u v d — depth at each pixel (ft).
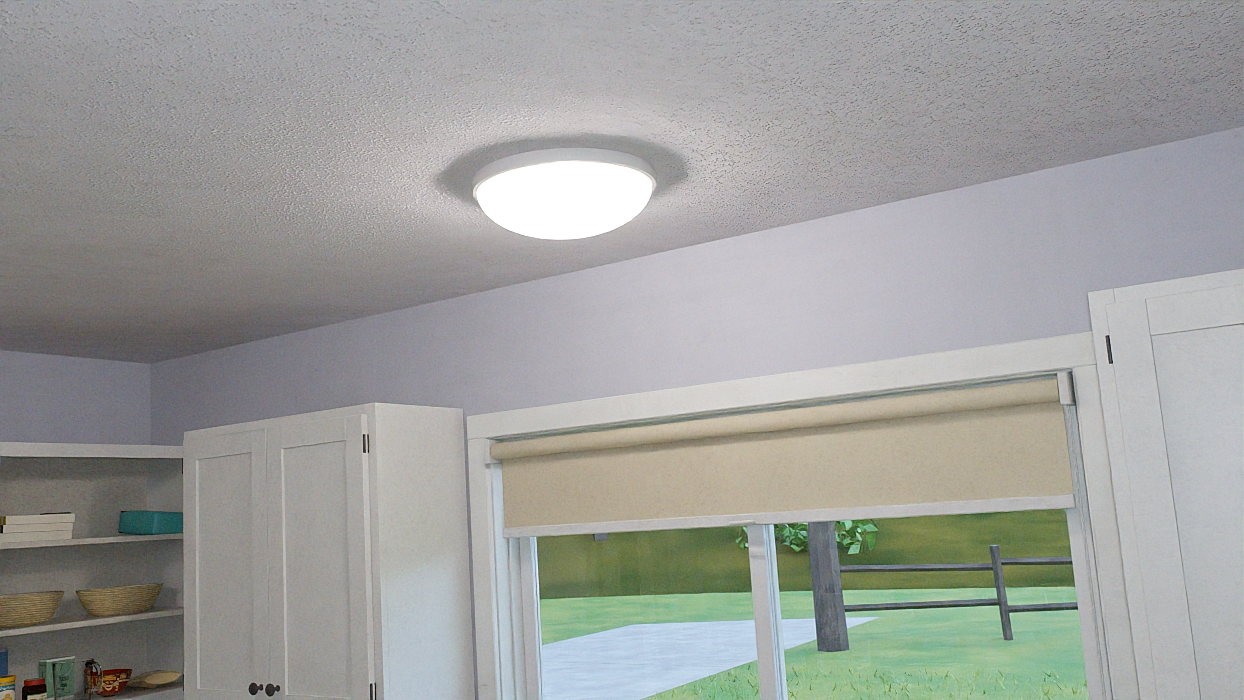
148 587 10.422
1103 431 6.206
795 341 7.412
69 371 10.860
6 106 4.662
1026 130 5.842
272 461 8.710
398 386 9.508
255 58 4.359
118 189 5.856
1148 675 5.109
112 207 6.162
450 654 8.520
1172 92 5.398
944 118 5.576
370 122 5.130
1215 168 6.058
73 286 7.969
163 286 8.153
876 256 7.141
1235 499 4.941
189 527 9.242
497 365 8.891
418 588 8.323
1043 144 6.100
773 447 7.453
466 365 9.082
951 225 6.878
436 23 4.158
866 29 4.455
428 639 8.338
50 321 9.145
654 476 7.969
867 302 7.146
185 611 9.167
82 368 10.981
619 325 8.245
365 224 6.845
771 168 6.231
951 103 5.366
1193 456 5.054
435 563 8.519
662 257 8.084
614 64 4.647
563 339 8.534
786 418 7.279
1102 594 6.132
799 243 7.464
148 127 5.009
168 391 11.419
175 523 10.649
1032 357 6.467
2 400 10.253
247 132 5.154
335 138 5.310
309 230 6.898
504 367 8.847
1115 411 5.300
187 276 7.893
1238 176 5.989
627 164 5.784
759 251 7.632
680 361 7.912
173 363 11.415
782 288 7.504
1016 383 6.501
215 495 9.124
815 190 6.729
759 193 6.718
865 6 4.244
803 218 7.378
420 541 8.412
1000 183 6.728
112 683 9.924
